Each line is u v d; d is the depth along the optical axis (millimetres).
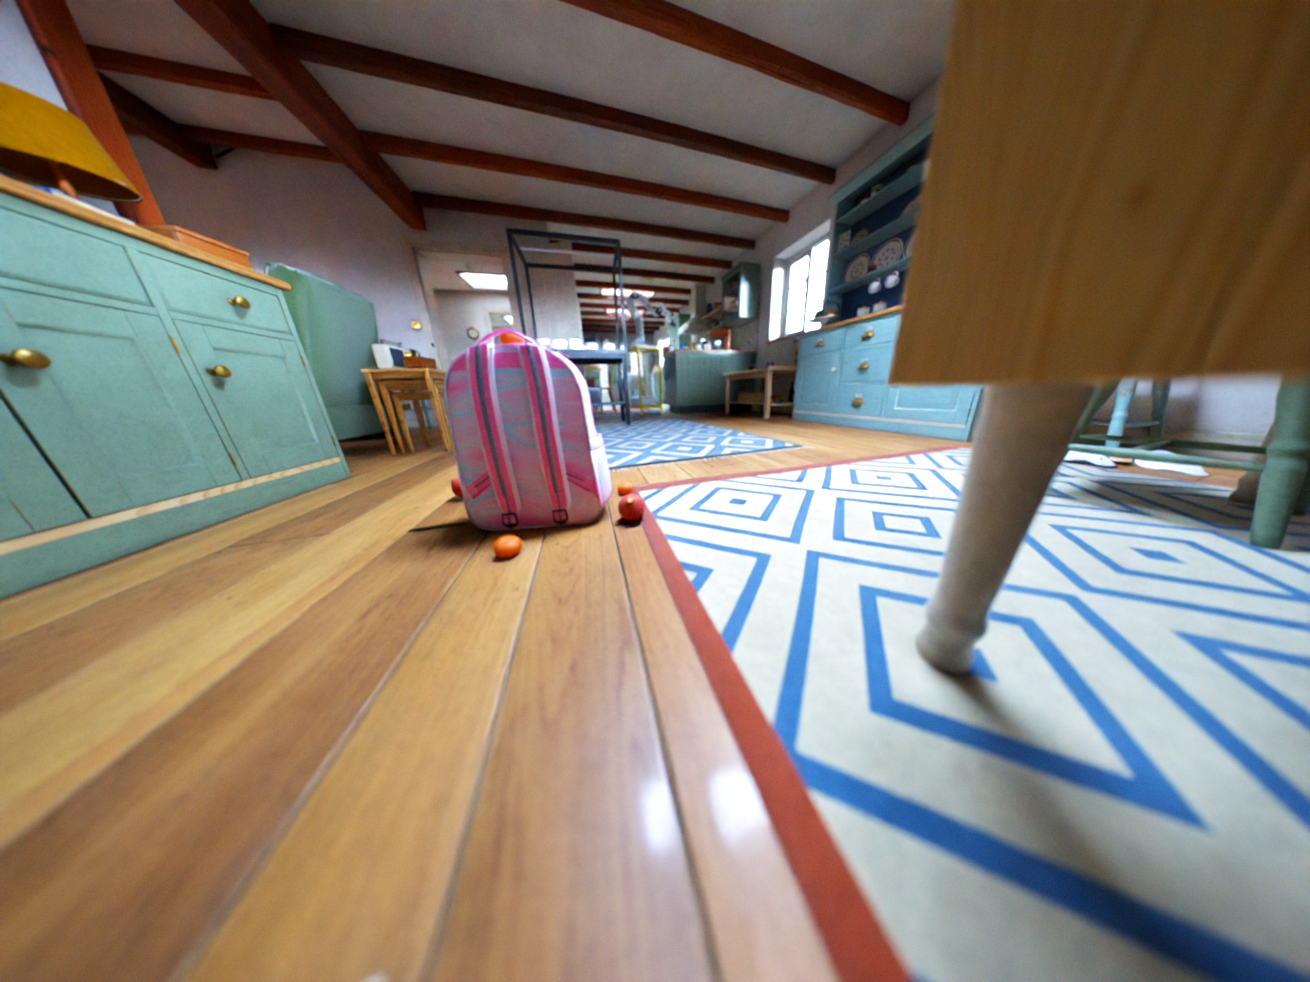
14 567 477
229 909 172
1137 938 150
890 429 1984
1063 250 165
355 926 165
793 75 1696
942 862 179
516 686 310
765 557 532
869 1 1425
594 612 416
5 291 494
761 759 238
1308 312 109
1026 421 221
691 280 4955
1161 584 420
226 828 205
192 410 730
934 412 1712
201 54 1726
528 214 3003
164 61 1740
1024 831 190
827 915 163
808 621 381
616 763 241
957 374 223
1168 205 133
